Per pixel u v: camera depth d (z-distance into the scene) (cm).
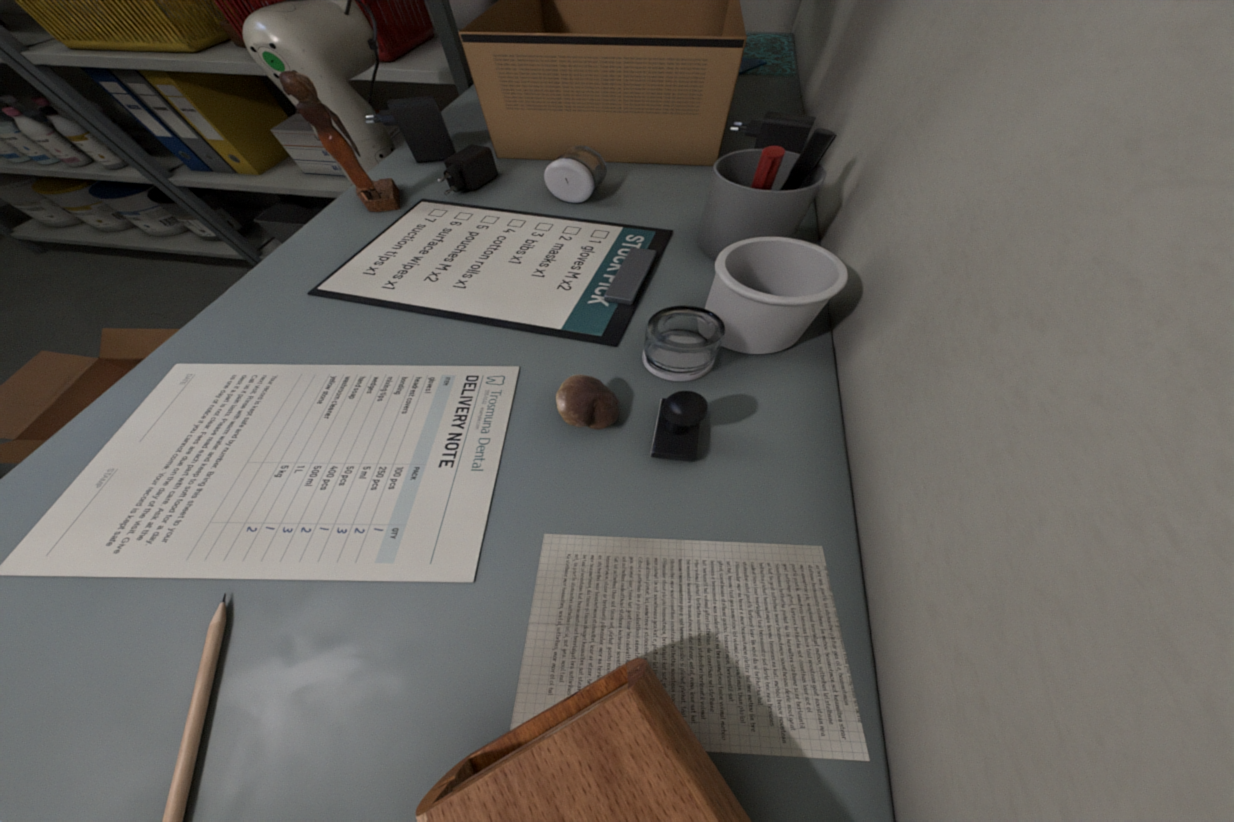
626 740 16.7
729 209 38.1
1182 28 13.9
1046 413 15.9
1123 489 12.9
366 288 41.4
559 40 45.0
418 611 24.3
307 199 168.0
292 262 44.6
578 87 49.2
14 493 28.9
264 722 21.3
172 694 22.0
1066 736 13.1
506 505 28.2
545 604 24.5
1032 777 13.8
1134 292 13.7
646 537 26.9
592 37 44.5
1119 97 15.5
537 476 29.5
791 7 97.4
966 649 17.3
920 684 19.4
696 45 44.3
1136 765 11.3
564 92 49.9
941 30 29.6
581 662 22.8
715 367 35.5
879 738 20.8
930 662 19.1
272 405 33.1
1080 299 15.5
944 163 25.9
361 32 54.4
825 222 46.6
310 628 23.8
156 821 19.2
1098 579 13.1
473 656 23.0
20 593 25.0
